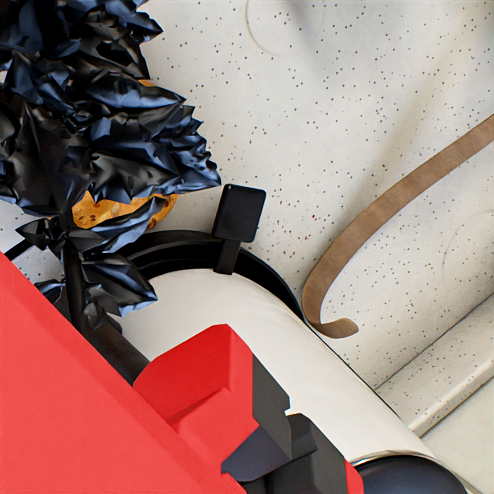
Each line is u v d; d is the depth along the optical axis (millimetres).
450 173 654
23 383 81
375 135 624
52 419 82
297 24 580
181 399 142
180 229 599
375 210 624
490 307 692
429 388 666
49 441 80
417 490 424
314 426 154
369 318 671
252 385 142
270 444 139
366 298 664
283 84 590
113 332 445
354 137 619
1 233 562
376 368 688
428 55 618
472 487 602
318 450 150
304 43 585
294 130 603
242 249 593
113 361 423
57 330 90
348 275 653
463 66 630
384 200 620
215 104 579
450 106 637
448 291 688
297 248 632
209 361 144
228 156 593
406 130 631
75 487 80
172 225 596
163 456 93
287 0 572
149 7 546
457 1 612
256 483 153
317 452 149
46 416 82
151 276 566
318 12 582
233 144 592
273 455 140
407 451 428
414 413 657
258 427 138
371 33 599
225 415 129
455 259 680
